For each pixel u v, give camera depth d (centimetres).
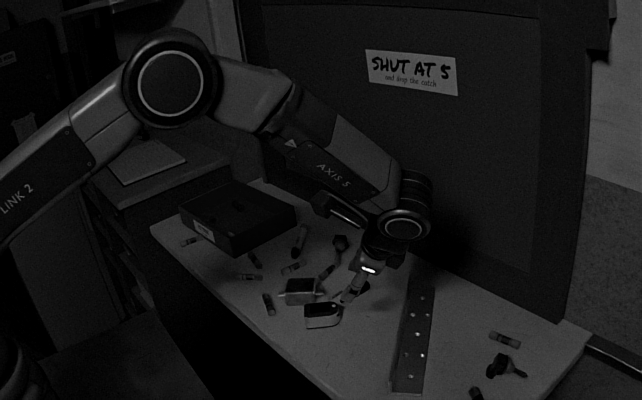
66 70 324.2
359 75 92.6
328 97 102.6
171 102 40.2
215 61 42.5
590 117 61.6
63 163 40.3
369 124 95.9
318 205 62.2
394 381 71.6
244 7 113.3
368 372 74.6
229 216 122.9
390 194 51.3
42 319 196.6
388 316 85.2
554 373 67.7
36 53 271.5
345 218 62.6
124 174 152.3
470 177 80.8
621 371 66.7
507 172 74.3
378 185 50.5
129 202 139.9
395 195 51.8
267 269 102.0
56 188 41.0
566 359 69.5
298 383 186.5
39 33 268.3
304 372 78.0
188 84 40.0
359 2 84.1
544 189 69.3
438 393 68.8
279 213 111.3
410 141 88.9
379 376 73.5
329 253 104.4
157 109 40.2
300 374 182.4
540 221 71.9
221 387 184.3
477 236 84.4
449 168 83.9
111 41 240.6
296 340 82.8
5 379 47.2
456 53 73.1
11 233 41.3
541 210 71.1
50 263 199.8
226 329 177.6
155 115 40.6
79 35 283.3
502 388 67.4
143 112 40.2
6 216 40.3
